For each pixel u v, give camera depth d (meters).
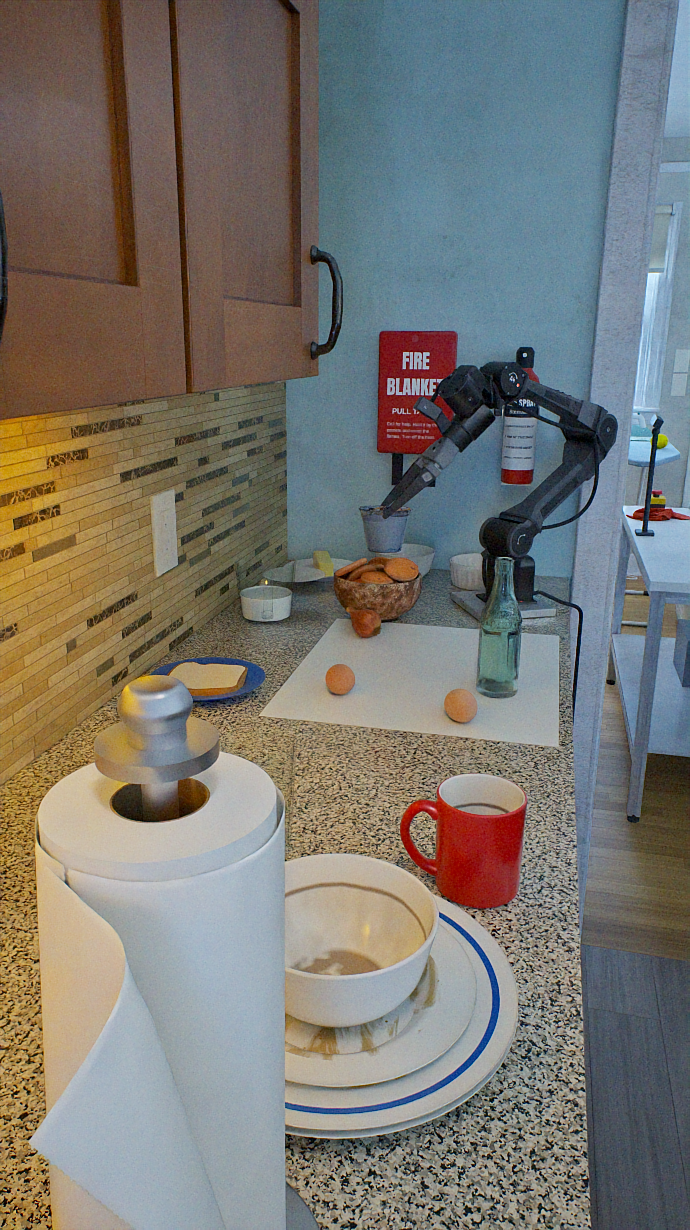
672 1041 1.904
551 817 0.970
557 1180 0.557
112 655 1.269
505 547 1.655
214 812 0.394
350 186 1.836
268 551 1.944
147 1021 0.325
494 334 1.851
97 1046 0.302
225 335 0.726
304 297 0.937
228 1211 0.417
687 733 2.824
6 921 0.794
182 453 1.456
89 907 0.351
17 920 0.795
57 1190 0.416
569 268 1.785
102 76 0.529
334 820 0.960
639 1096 1.767
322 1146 0.577
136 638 1.340
